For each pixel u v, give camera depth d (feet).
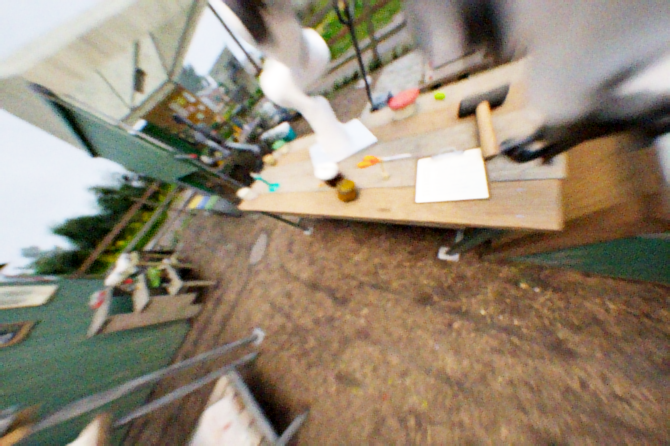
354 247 4.279
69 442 4.335
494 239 2.551
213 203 7.573
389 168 1.766
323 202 2.079
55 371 3.931
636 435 1.598
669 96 0.259
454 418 2.196
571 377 1.907
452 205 1.248
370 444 2.482
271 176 3.366
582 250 1.370
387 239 3.905
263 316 4.780
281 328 4.267
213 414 2.794
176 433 4.421
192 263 9.444
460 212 1.196
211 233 10.128
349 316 3.521
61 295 6.151
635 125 0.369
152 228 19.766
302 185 2.549
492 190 1.155
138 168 9.365
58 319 5.030
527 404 1.972
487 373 2.232
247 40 0.861
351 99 8.737
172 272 6.751
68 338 4.484
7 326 4.352
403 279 3.319
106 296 5.652
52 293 6.078
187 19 7.386
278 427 3.228
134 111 9.917
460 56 0.345
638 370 1.736
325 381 3.184
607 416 1.707
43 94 3.616
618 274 1.762
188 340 6.125
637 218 0.820
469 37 0.299
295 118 12.361
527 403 1.975
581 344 1.974
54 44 4.747
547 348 2.083
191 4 6.830
